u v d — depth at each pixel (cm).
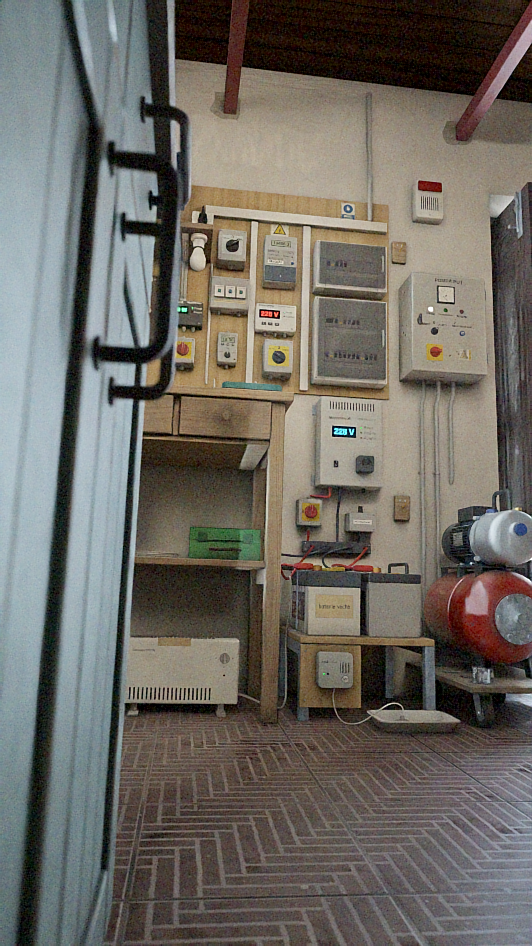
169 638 191.1
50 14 22.5
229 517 236.6
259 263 253.8
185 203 60.2
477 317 245.6
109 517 47.7
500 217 276.3
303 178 263.9
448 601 207.1
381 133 272.0
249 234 255.4
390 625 197.6
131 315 53.1
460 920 77.1
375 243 261.5
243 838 99.5
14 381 20.4
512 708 215.0
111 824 55.3
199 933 72.4
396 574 200.3
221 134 262.8
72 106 27.0
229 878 86.0
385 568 240.4
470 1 247.0
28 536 23.3
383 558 241.0
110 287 36.6
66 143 26.2
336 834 102.3
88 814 44.5
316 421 244.7
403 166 270.6
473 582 199.0
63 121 25.4
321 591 196.8
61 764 28.7
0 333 18.7
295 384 247.1
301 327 249.4
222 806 113.2
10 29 18.1
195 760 141.2
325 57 265.6
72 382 28.9
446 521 246.4
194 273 249.8
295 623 215.0
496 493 206.6
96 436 34.2
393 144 271.8
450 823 108.6
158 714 187.3
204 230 227.6
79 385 29.0
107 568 48.2
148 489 234.7
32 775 26.0
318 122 269.2
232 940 71.3
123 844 95.8
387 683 228.4
